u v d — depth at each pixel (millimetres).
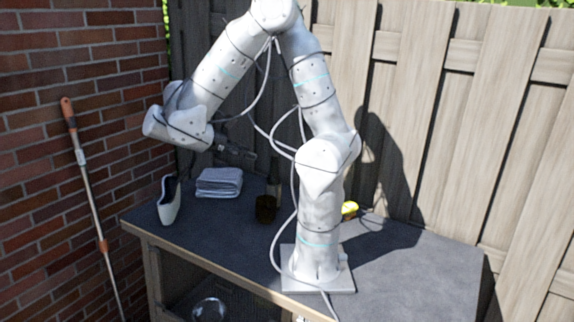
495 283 1371
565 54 1041
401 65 1248
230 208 1440
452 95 1232
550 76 1074
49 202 1429
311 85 970
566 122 1078
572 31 1031
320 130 1021
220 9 1564
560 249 1197
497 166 1206
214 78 949
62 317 1607
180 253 1235
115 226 1732
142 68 1647
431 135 1308
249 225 1346
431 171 1350
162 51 1720
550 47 1065
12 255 1359
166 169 1929
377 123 1390
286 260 1161
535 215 1199
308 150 934
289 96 1501
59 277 1546
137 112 1682
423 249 1279
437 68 1197
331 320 996
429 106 1248
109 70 1511
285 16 874
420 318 1006
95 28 1419
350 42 1307
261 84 1587
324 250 1053
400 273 1162
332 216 1012
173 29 1702
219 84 958
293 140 1562
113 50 1505
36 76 1280
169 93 1073
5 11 1160
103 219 1664
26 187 1342
